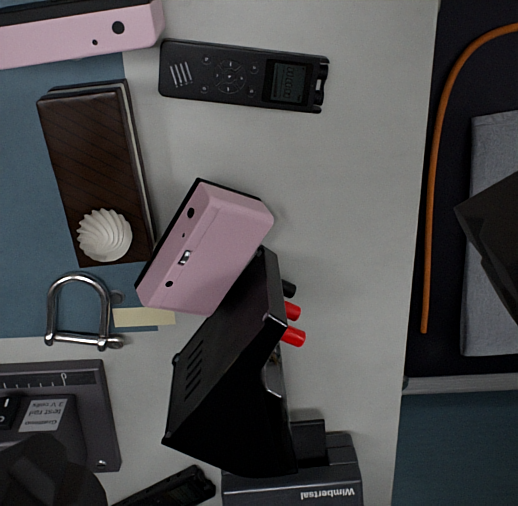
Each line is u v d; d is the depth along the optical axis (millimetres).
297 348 519
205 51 394
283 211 460
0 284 482
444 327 807
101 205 410
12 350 512
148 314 498
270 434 429
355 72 415
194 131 430
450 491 836
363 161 444
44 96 387
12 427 481
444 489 839
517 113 670
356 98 423
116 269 479
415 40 406
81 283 483
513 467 868
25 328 501
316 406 548
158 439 561
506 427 937
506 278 59
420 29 403
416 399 1001
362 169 447
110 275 481
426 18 400
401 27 402
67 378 509
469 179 712
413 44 408
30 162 437
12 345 509
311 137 435
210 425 423
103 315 486
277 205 458
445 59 649
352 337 515
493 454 891
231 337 428
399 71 415
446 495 830
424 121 432
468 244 742
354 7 396
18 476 79
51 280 481
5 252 469
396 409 552
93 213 405
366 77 417
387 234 472
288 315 436
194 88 404
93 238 397
